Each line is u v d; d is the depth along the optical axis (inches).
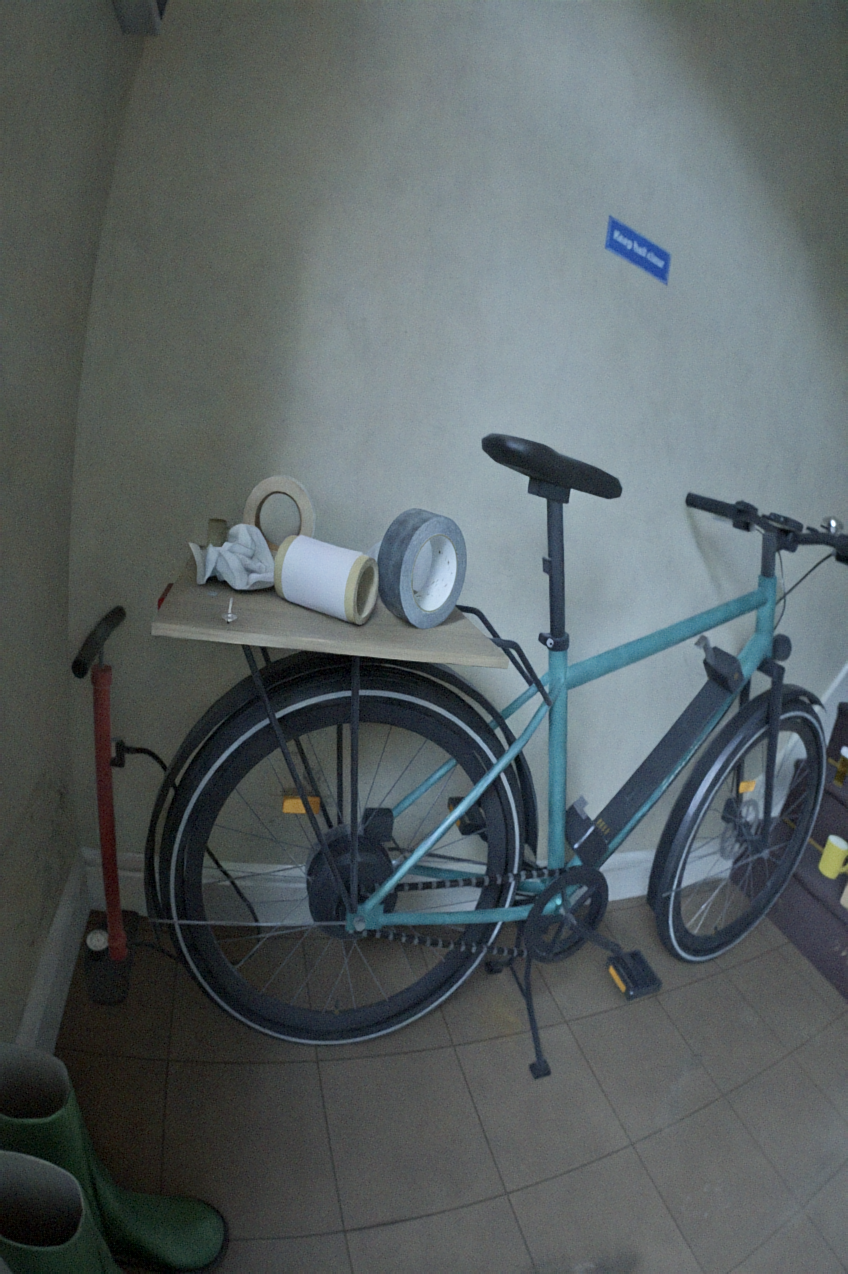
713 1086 38.01
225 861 45.04
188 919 30.97
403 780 48.33
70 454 32.49
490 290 39.41
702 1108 36.00
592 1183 30.22
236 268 33.61
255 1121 30.40
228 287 33.81
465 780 50.40
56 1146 15.42
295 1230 24.63
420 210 36.20
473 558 44.88
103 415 33.30
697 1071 39.54
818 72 41.80
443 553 27.24
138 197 29.95
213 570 26.41
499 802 35.72
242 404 36.32
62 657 35.14
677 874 44.01
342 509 40.57
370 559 24.13
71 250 25.66
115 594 36.73
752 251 45.45
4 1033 22.40
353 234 35.36
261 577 26.62
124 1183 23.40
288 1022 35.56
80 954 36.92
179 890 29.95
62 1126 15.63
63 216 23.26
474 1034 41.35
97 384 32.60
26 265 20.50
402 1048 38.83
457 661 24.06
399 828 49.57
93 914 41.01
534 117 36.31
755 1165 30.56
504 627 47.45
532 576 47.01
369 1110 33.42
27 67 14.32
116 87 24.64
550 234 39.47
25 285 20.96
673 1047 42.01
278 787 44.80
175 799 28.79
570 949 39.94
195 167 30.63
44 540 29.66
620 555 49.36
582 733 53.40
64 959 33.30
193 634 20.22
